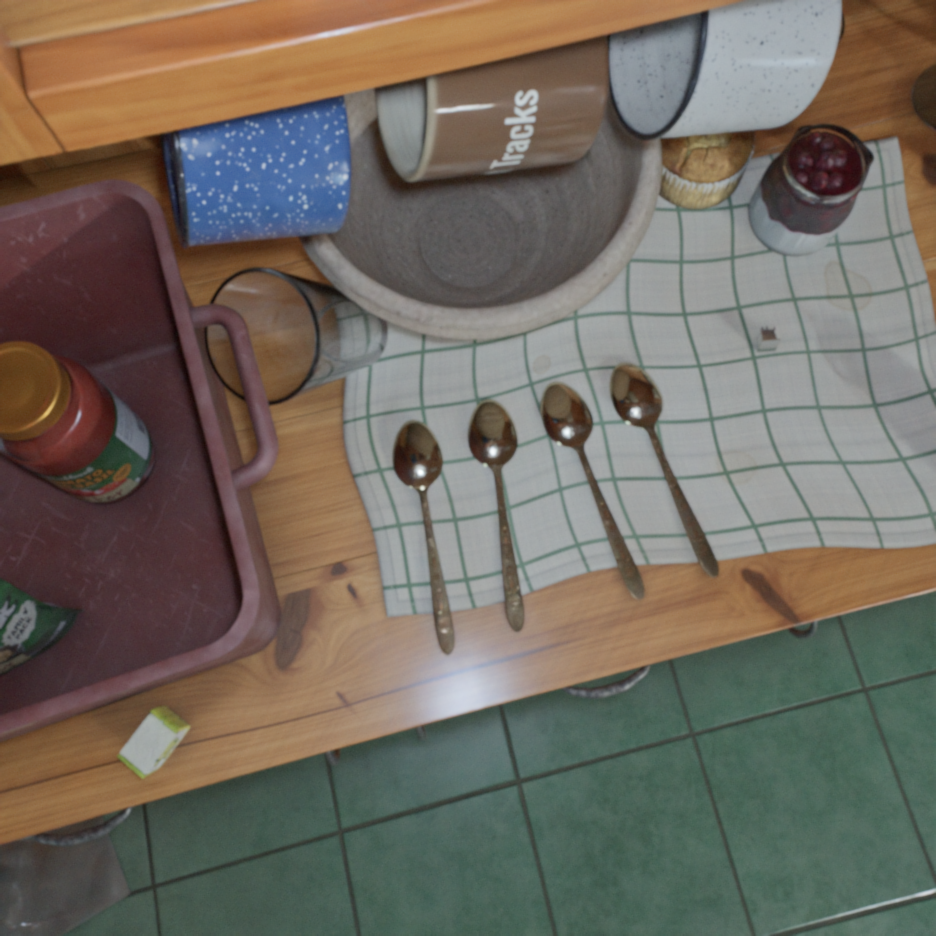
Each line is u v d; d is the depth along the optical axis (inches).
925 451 28.22
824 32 16.57
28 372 22.09
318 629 26.82
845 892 57.73
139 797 25.63
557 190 28.78
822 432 28.38
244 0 11.80
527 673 26.50
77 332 26.89
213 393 24.31
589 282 23.68
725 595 27.10
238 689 26.38
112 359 28.69
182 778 25.75
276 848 58.35
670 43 18.97
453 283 29.16
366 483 27.90
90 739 26.03
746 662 61.32
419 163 16.24
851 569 27.30
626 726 60.23
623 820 58.73
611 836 58.49
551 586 27.16
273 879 57.84
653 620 26.90
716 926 57.20
